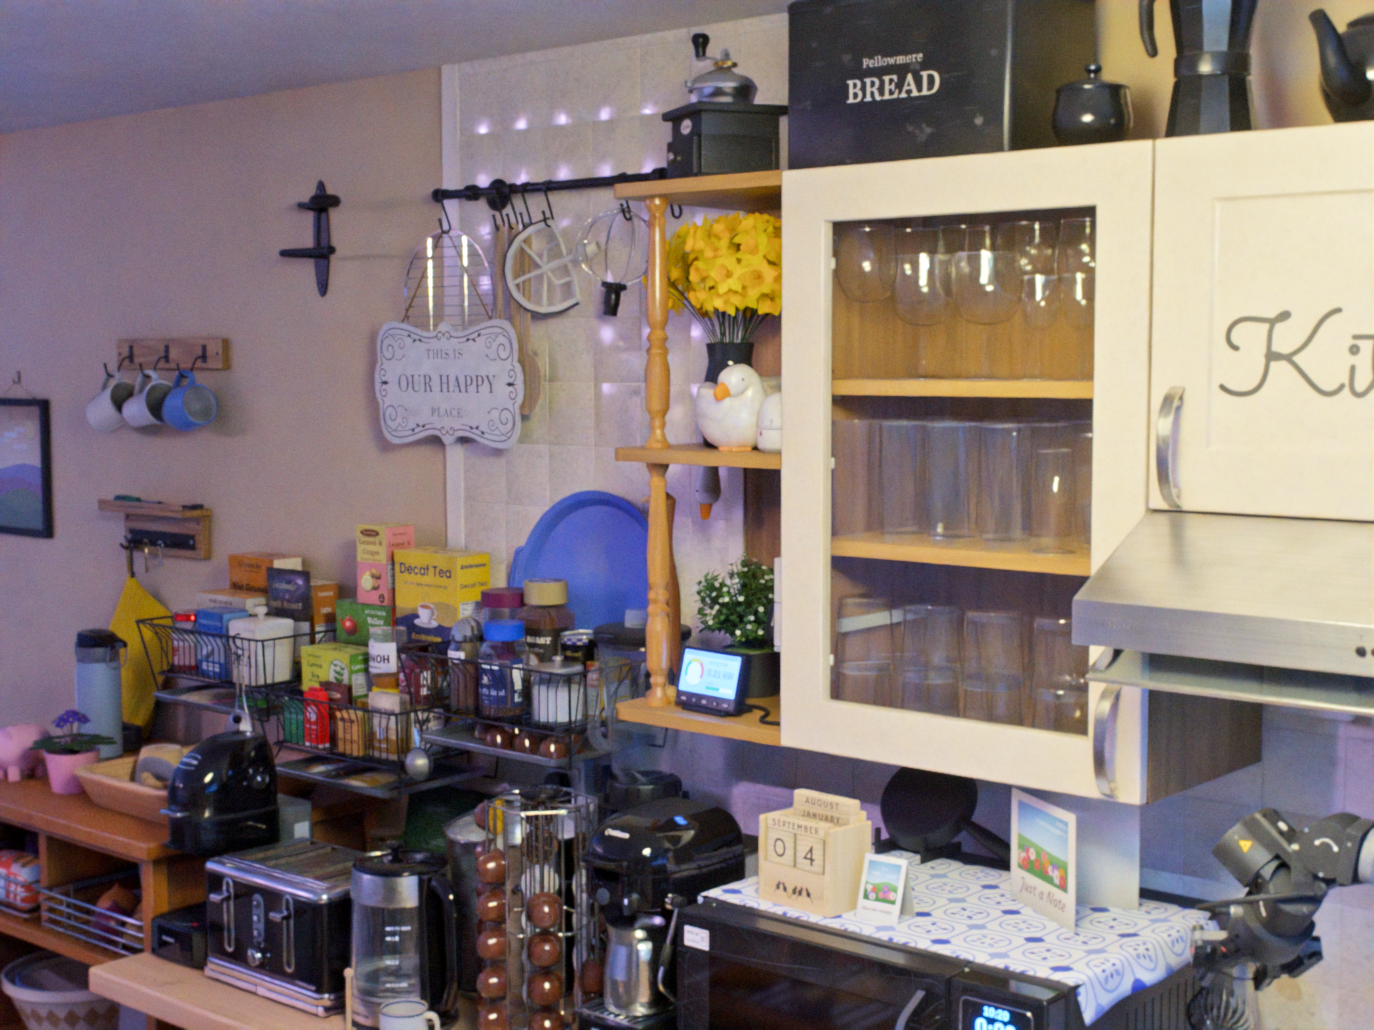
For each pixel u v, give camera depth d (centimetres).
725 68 250.9
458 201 314.1
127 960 294.3
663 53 282.9
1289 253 190.0
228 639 331.1
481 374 303.8
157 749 327.2
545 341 303.2
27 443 408.9
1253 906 189.5
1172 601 184.1
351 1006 262.3
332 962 267.6
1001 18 215.5
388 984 258.0
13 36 286.1
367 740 305.8
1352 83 188.4
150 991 280.3
